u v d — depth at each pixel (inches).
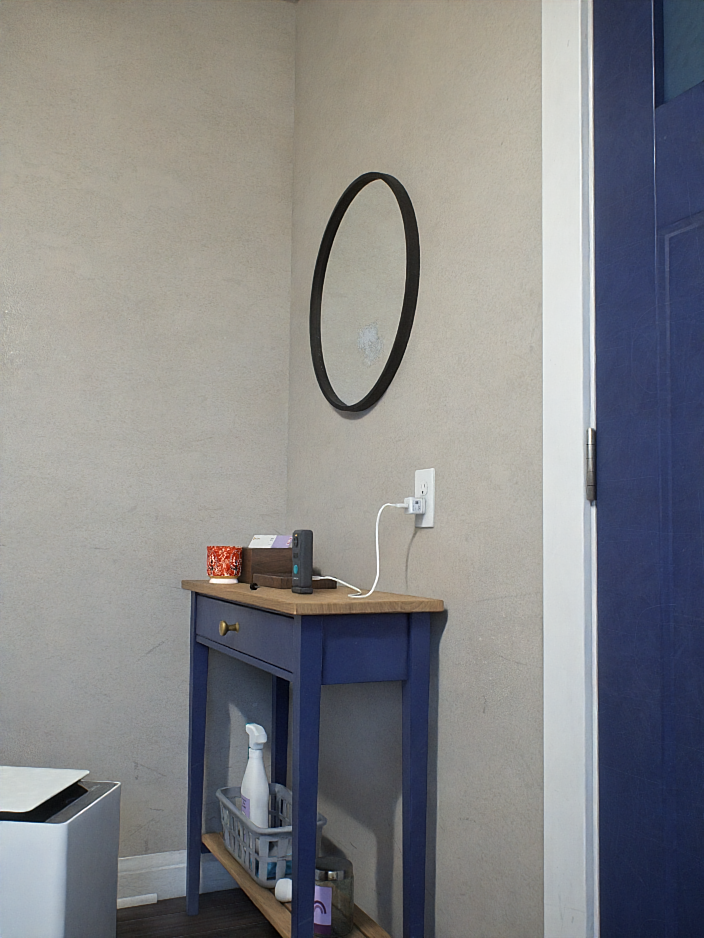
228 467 94.03
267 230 97.62
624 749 47.64
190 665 86.49
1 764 83.02
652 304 47.24
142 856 87.64
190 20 95.49
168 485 91.25
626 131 49.71
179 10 95.05
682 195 45.66
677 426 45.81
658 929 44.86
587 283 51.85
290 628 62.69
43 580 85.61
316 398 89.92
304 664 60.33
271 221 97.89
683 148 45.74
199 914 84.45
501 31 61.82
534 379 56.49
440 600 64.10
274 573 82.55
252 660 70.16
